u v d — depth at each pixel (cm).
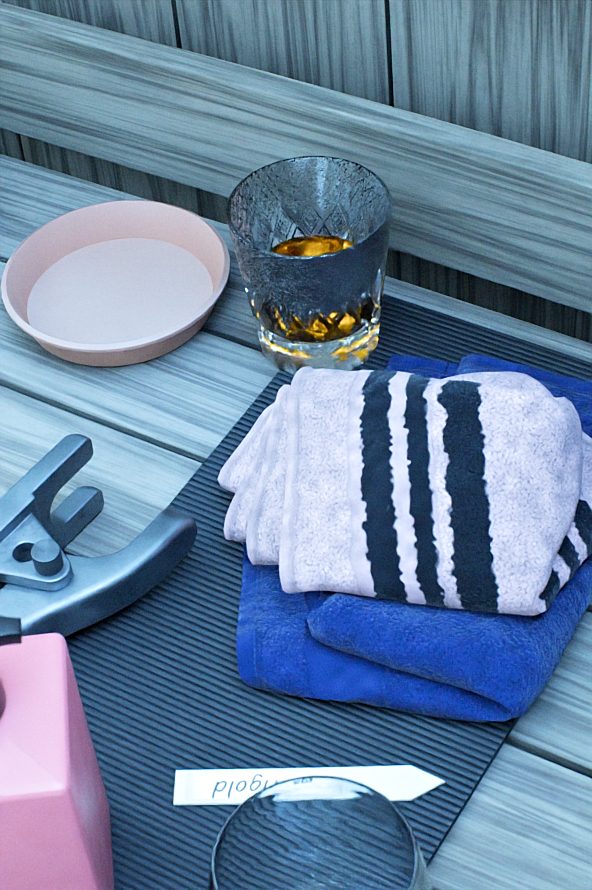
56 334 104.0
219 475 92.3
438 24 102.6
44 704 70.1
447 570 82.2
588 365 99.2
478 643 82.2
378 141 102.2
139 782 82.6
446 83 105.3
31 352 103.7
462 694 83.1
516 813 80.5
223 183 111.3
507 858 78.9
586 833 79.5
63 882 72.0
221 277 103.1
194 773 82.5
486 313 103.3
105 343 103.2
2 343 104.4
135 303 105.3
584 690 84.9
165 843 80.2
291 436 87.9
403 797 80.8
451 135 100.1
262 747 83.5
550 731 83.4
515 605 82.0
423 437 84.1
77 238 108.8
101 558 87.5
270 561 87.3
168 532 88.3
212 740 83.9
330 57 108.4
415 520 82.7
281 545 84.8
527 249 101.8
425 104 107.2
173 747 83.8
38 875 71.5
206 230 106.5
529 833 79.7
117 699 85.9
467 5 100.6
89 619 87.2
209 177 111.6
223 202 122.1
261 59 111.5
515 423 83.2
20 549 87.7
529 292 104.0
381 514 83.2
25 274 106.5
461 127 100.6
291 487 86.4
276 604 87.1
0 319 105.8
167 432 98.5
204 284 106.1
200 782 82.1
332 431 86.3
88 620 87.2
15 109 116.8
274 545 86.6
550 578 83.6
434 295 104.6
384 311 103.4
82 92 112.3
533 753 83.5
